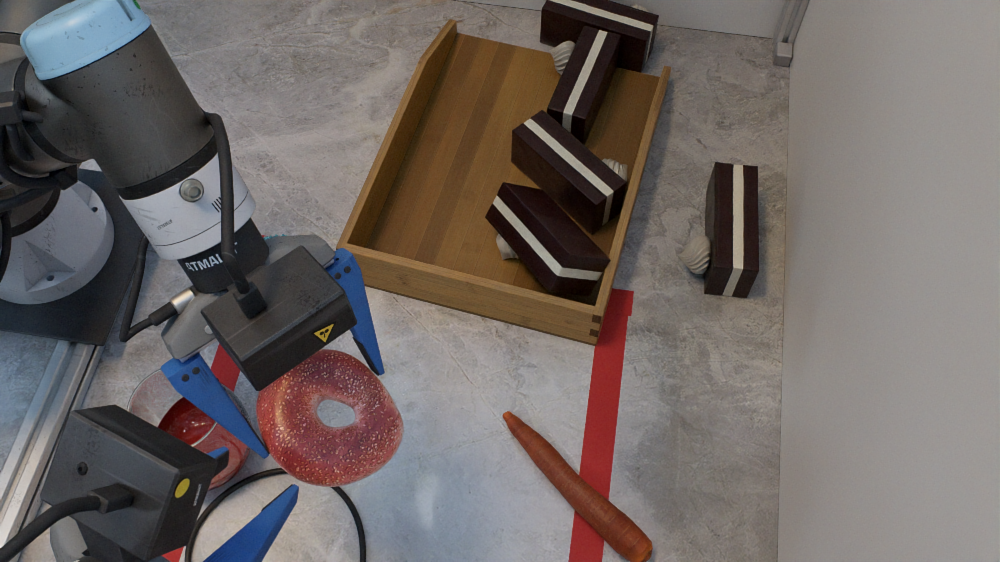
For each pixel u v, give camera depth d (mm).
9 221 760
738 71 1081
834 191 801
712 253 912
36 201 827
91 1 495
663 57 1091
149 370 903
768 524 830
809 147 921
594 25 1046
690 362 905
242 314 521
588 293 894
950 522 477
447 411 882
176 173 525
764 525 830
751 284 915
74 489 455
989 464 444
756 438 868
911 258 589
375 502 840
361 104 1059
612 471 853
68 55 486
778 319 927
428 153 1019
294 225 981
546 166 956
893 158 654
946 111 566
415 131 1034
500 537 825
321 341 534
